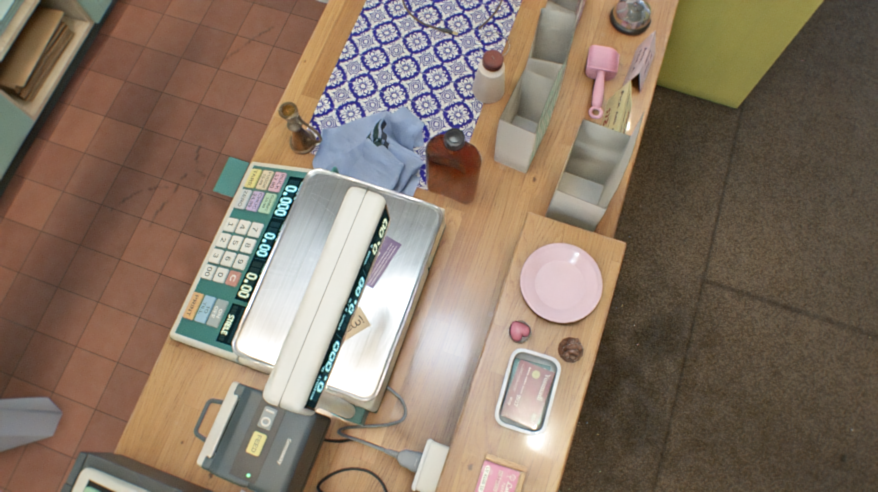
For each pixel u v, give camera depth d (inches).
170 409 42.35
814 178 86.47
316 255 40.90
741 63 81.06
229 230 44.32
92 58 92.89
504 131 43.08
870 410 77.08
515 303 39.05
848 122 89.07
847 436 76.17
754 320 80.58
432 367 43.13
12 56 83.52
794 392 77.82
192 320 42.40
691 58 83.40
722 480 74.79
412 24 51.38
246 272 42.23
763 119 89.24
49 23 85.02
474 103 49.16
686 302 81.34
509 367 37.25
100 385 78.51
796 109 89.71
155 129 89.24
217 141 88.60
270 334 39.37
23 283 82.53
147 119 89.73
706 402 77.55
